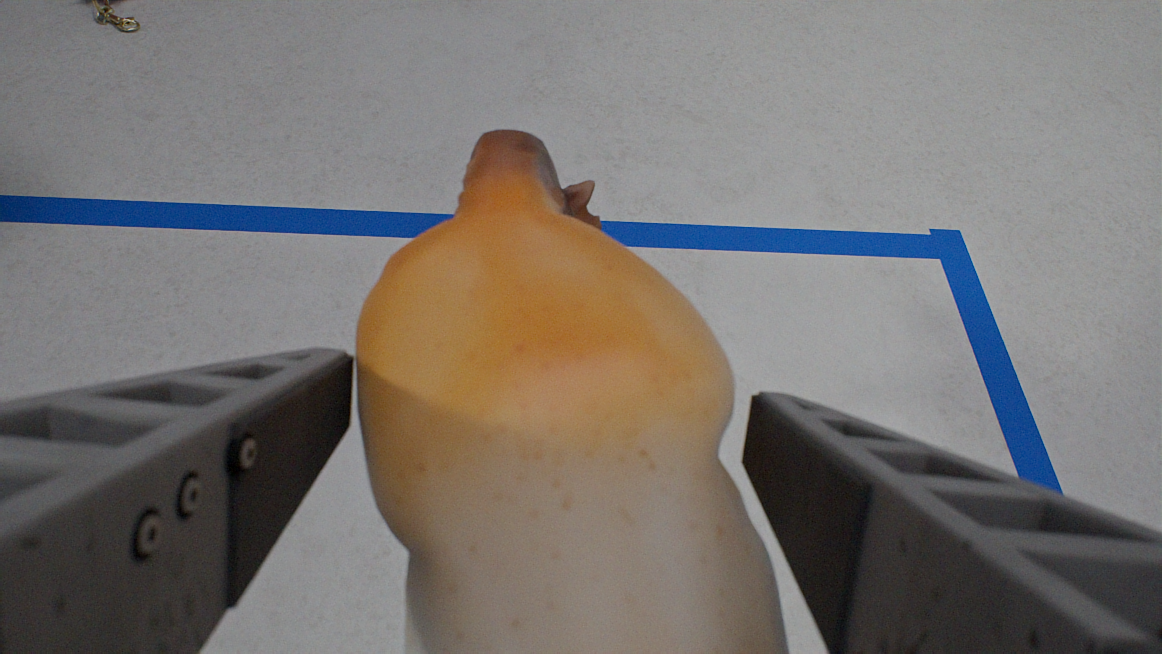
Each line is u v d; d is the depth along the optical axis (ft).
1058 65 2.358
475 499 0.311
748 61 2.248
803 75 2.231
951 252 1.886
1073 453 1.597
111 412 0.239
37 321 1.578
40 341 1.552
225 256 1.707
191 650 0.235
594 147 1.994
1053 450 1.598
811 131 2.097
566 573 0.302
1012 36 2.426
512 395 0.319
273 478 0.284
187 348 1.570
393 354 0.351
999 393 1.665
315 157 1.896
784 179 1.984
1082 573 0.201
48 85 1.963
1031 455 1.585
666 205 1.900
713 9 2.379
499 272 0.360
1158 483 1.574
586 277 0.359
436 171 1.902
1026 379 1.693
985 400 1.653
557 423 0.315
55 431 0.239
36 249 1.677
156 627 0.210
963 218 1.956
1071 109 2.242
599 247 0.385
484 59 2.158
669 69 2.198
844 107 2.165
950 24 2.436
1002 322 1.777
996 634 0.182
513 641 0.301
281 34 2.148
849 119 2.138
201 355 1.564
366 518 1.403
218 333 1.596
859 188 1.987
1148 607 0.203
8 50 2.024
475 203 0.414
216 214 1.770
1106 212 2.010
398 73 2.095
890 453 0.296
